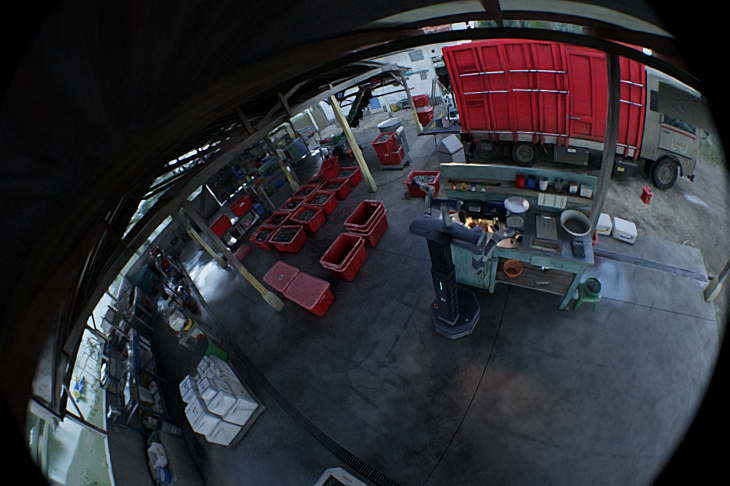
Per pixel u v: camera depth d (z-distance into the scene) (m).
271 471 1.651
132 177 1.004
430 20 1.147
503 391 1.537
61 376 0.852
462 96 3.143
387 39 1.332
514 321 1.944
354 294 3.127
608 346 1.157
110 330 2.998
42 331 0.182
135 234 3.467
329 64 1.977
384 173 5.279
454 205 1.347
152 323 5.035
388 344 2.415
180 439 2.050
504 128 3.121
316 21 0.516
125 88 0.212
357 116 6.764
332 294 3.284
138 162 0.510
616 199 2.005
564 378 1.281
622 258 1.536
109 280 1.564
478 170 1.962
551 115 2.446
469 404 1.607
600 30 0.452
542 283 1.780
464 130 3.601
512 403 1.416
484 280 2.186
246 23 0.318
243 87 0.725
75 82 0.084
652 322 0.874
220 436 1.823
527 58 2.040
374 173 5.479
